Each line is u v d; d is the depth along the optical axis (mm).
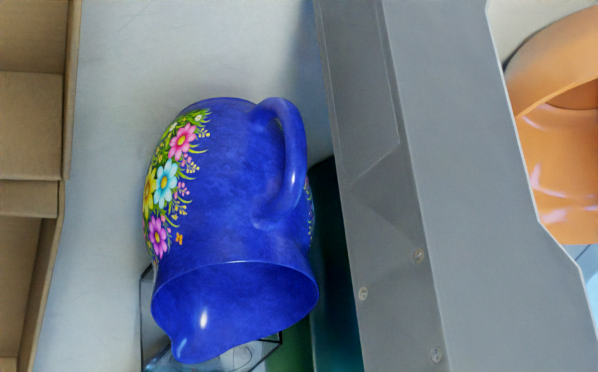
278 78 636
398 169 430
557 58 561
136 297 853
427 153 433
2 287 804
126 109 646
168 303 625
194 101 646
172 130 627
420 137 436
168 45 601
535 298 428
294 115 574
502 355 399
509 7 603
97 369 963
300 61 625
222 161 595
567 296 441
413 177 421
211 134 608
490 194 445
